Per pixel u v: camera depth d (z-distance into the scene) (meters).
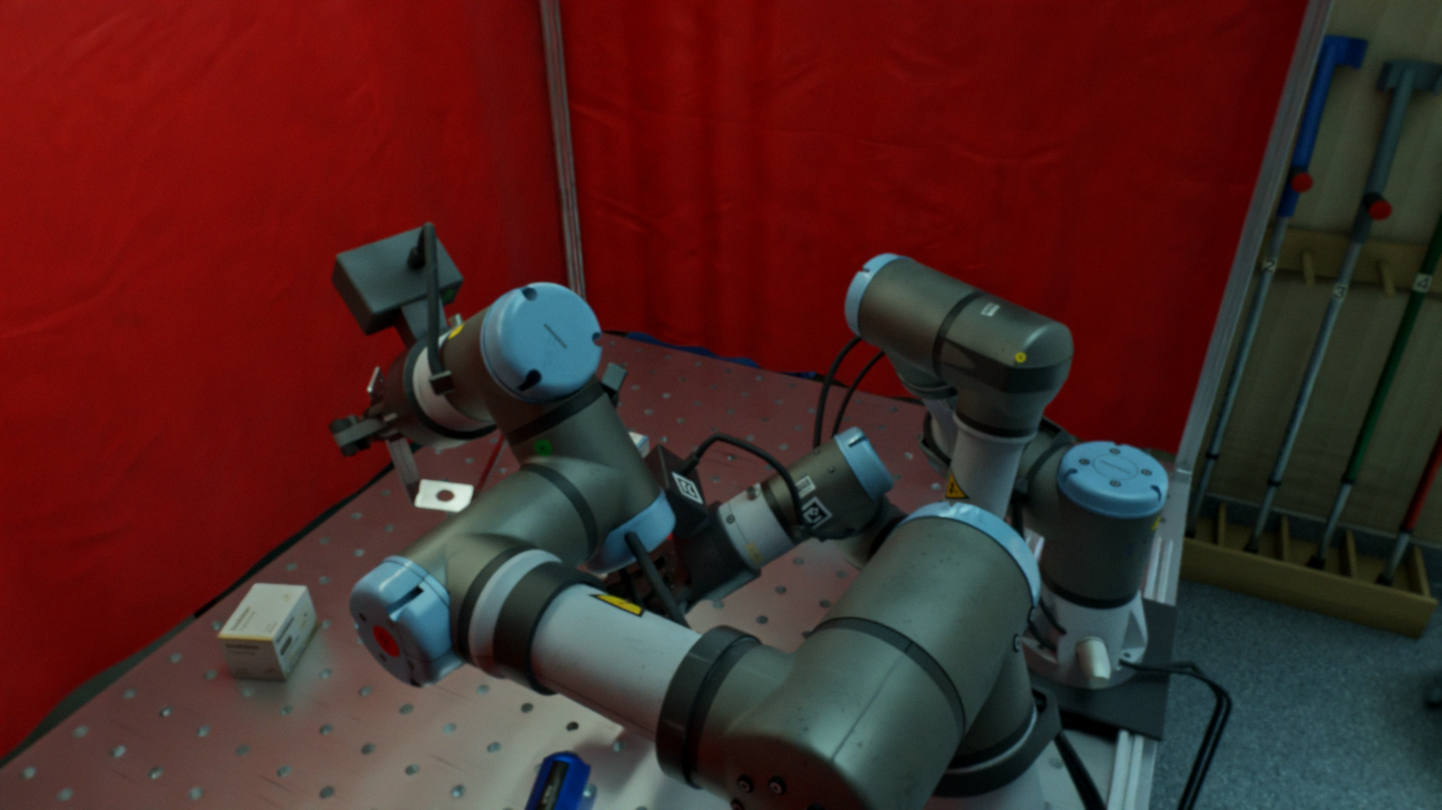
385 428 0.648
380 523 1.157
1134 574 0.857
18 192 0.785
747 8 1.220
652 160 1.385
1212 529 2.198
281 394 1.078
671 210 1.409
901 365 0.784
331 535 1.139
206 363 0.984
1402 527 1.940
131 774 0.861
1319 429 2.032
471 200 1.284
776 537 0.800
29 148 0.785
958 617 0.401
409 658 0.453
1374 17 1.659
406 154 1.156
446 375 0.554
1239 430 2.106
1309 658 1.914
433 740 0.889
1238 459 2.138
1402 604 1.931
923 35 1.131
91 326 0.863
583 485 0.521
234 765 0.868
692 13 1.258
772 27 1.206
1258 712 1.803
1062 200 1.155
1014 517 0.881
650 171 1.397
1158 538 1.087
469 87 1.226
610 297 1.542
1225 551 2.039
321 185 1.063
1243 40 1.002
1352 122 1.745
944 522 0.446
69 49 0.799
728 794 0.374
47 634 0.905
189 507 0.998
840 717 0.352
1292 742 1.745
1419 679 1.866
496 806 0.830
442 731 0.897
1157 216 1.111
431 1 1.143
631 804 0.830
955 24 1.118
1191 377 1.202
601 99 1.375
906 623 0.391
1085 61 1.071
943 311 0.718
